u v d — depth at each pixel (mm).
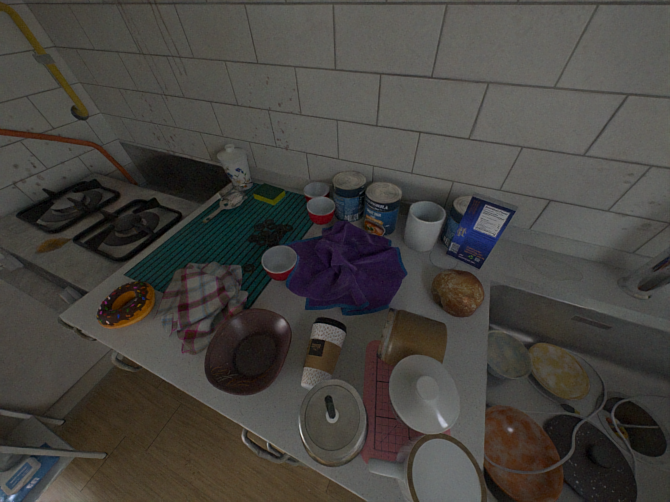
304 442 265
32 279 805
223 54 596
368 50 476
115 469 1007
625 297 514
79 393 1164
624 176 453
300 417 267
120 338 477
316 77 548
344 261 534
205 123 774
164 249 632
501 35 393
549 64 394
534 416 544
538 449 488
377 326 483
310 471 990
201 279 530
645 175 440
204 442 1060
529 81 416
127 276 576
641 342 536
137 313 482
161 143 932
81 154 938
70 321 504
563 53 380
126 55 714
